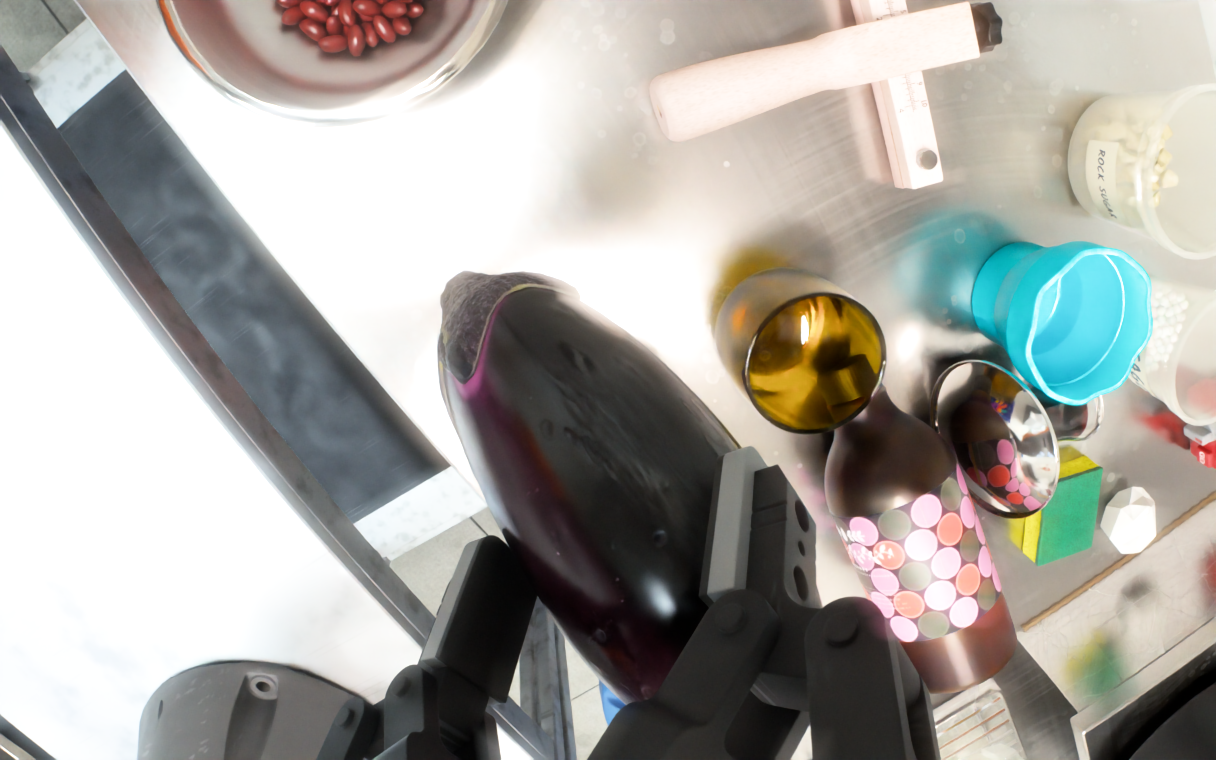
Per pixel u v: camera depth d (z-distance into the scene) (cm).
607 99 34.1
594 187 36.4
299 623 46.3
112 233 34.1
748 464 13.7
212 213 77.6
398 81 28.9
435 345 38.9
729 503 13.0
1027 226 42.2
